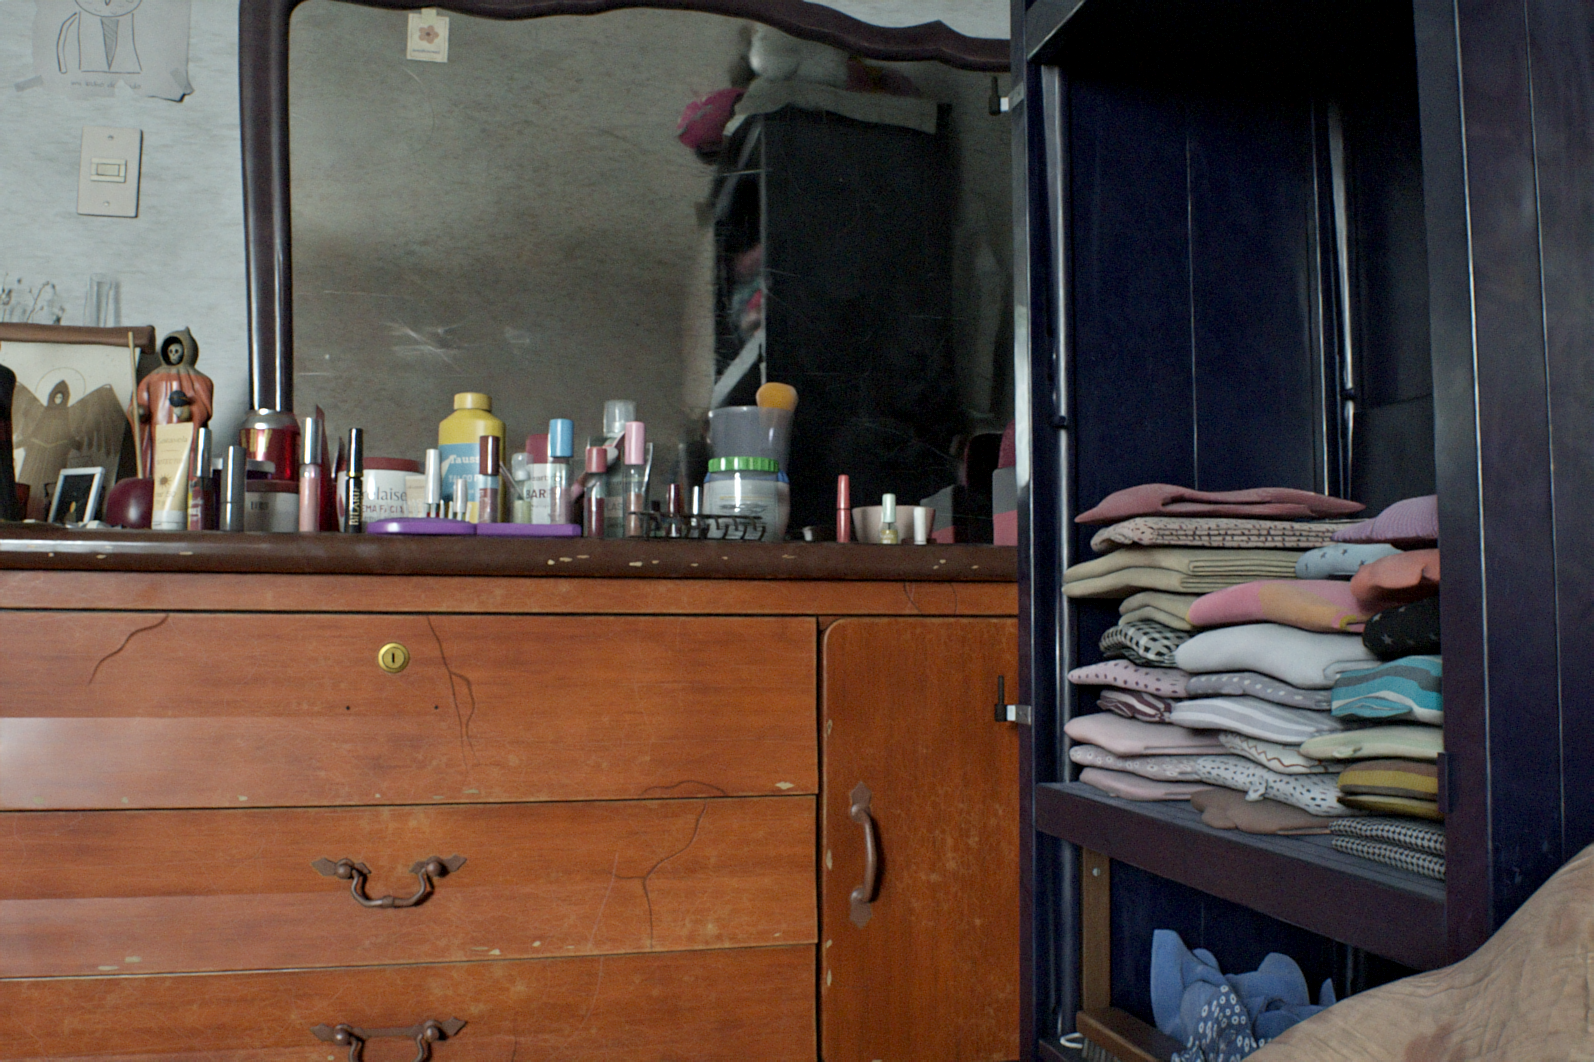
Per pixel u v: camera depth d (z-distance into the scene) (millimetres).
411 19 1615
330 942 1069
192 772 1053
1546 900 366
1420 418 1122
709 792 1152
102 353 1456
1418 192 1150
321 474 1408
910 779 1201
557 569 1121
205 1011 1047
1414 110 1155
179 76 1570
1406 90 1166
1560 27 644
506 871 1113
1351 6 1101
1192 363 1202
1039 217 1155
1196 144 1218
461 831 1107
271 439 1393
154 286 1549
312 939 1066
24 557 1018
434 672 1110
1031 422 1140
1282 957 1051
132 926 1035
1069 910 1116
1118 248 1190
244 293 1574
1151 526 991
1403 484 1136
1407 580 704
